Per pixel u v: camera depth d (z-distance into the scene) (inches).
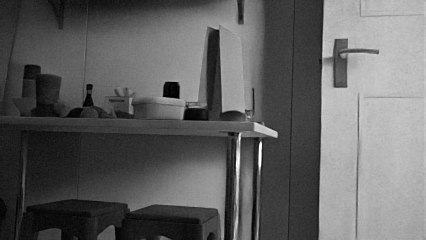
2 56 82.85
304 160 70.71
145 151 76.90
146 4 78.91
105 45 80.13
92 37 80.85
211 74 57.78
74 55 81.41
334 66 63.11
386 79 61.39
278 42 73.06
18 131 82.88
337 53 62.92
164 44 77.57
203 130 50.19
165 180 75.69
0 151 83.44
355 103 62.09
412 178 59.71
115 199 77.50
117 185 77.61
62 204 60.09
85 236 54.35
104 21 80.54
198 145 74.83
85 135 79.71
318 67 71.29
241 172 72.85
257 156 68.74
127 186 77.17
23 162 78.12
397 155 60.34
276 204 71.19
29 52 83.61
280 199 71.11
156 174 76.14
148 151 76.77
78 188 79.25
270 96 72.69
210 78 57.68
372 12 62.38
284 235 70.55
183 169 75.12
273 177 71.61
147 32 78.47
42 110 54.11
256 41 73.90
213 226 58.74
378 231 60.18
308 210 70.00
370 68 61.98
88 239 54.17
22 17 84.52
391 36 61.66
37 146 81.74
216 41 58.47
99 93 79.70
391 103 61.01
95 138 79.22
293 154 71.17
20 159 78.16
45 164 81.10
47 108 55.18
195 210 59.03
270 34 73.46
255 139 69.12
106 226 58.11
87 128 58.12
